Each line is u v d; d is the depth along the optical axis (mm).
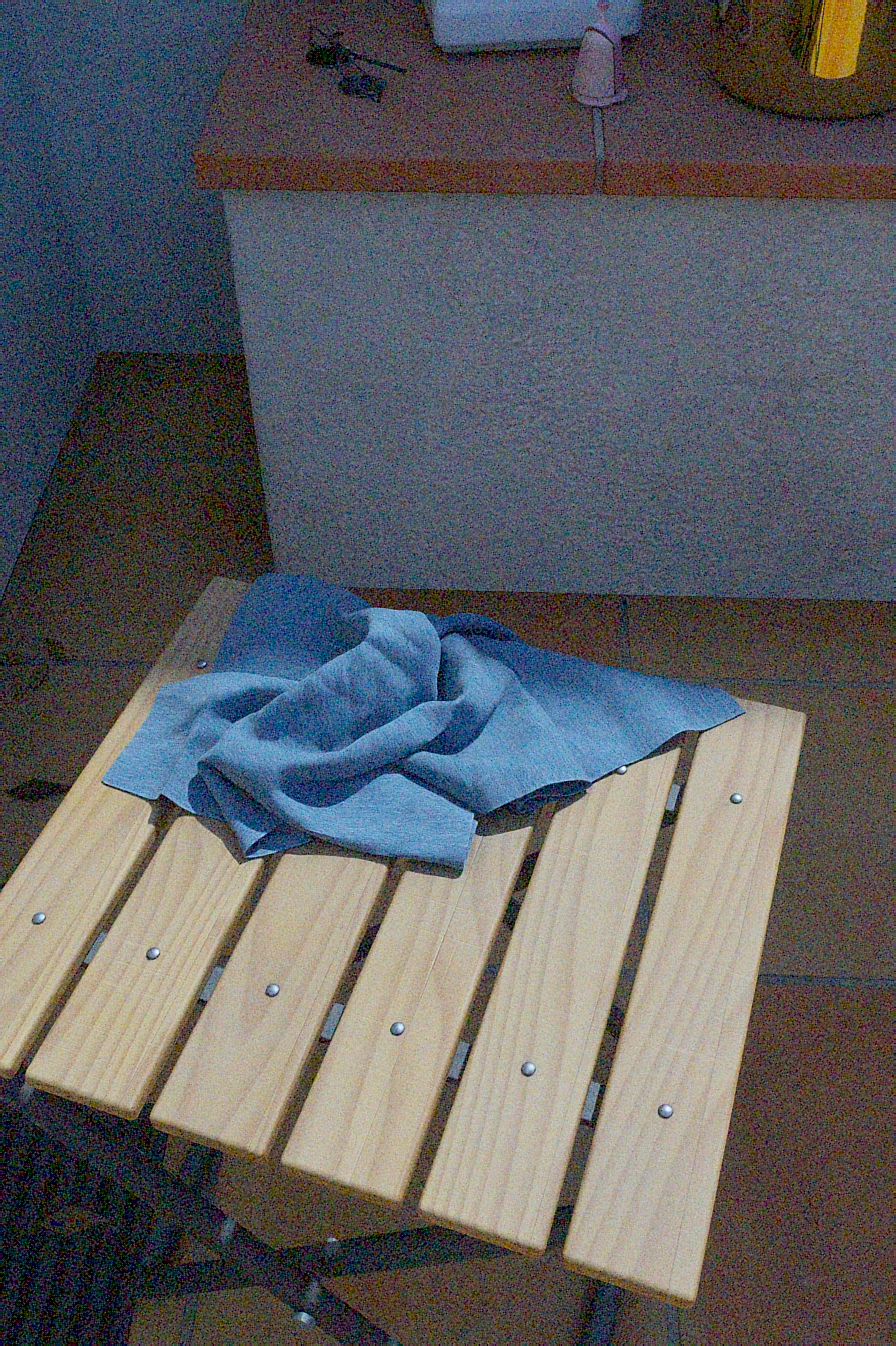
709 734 667
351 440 1200
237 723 652
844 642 1281
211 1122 526
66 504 1432
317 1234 897
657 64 1087
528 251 1051
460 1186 508
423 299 1088
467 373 1140
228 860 614
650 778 648
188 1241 894
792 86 993
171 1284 811
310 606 710
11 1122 952
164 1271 825
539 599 1325
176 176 1458
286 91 1055
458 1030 554
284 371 1148
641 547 1280
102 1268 881
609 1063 981
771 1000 1016
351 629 677
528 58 1097
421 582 1329
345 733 643
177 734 662
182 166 1449
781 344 1103
